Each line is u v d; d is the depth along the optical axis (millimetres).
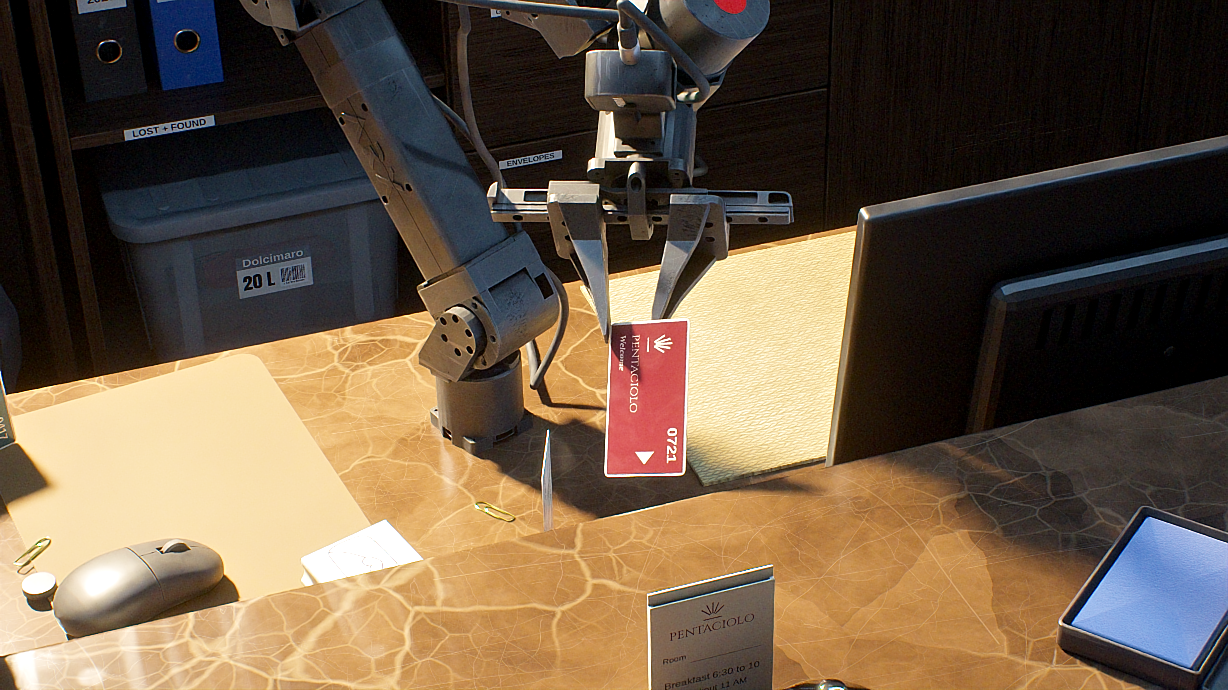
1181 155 1257
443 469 1574
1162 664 1078
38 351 3267
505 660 1111
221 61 2906
